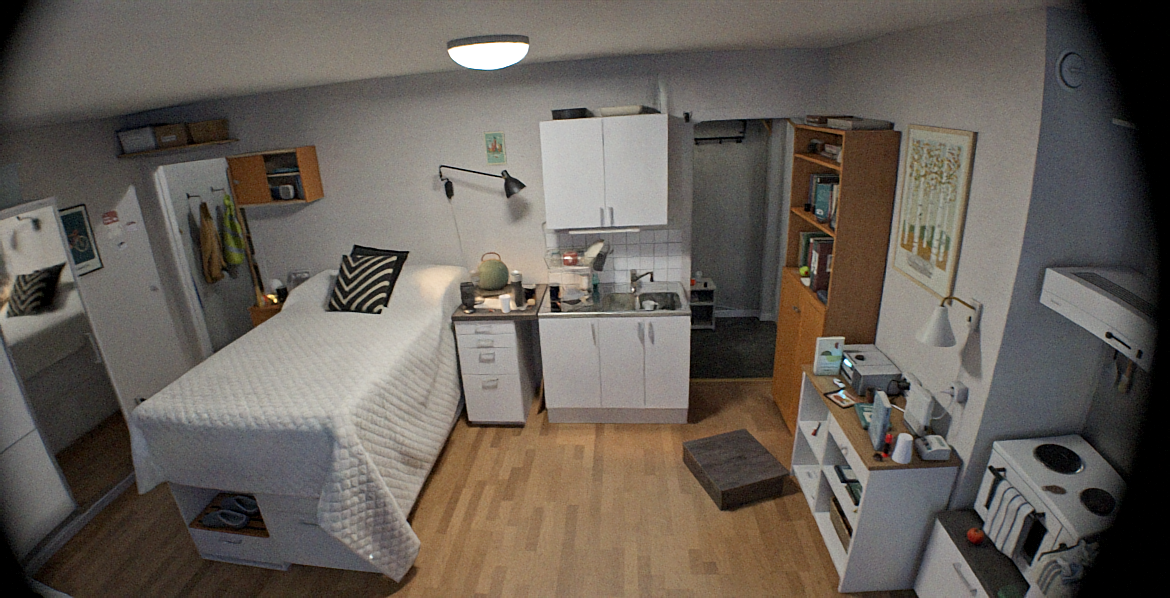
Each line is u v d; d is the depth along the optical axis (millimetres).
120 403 3284
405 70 3263
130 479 3326
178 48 1495
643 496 3054
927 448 2024
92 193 3654
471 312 3535
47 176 3257
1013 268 1690
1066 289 1512
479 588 2508
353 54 2232
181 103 3628
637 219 3432
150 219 4233
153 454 2408
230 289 5242
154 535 2867
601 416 3771
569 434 3689
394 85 3652
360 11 1360
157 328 4293
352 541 2257
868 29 2298
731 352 4695
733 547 2636
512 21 1762
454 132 3720
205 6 1062
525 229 3908
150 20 1086
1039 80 1477
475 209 3898
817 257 2976
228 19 1227
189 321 4549
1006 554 1638
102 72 1647
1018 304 1713
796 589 2348
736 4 1642
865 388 2501
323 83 3593
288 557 2590
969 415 1954
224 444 2309
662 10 1718
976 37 1787
